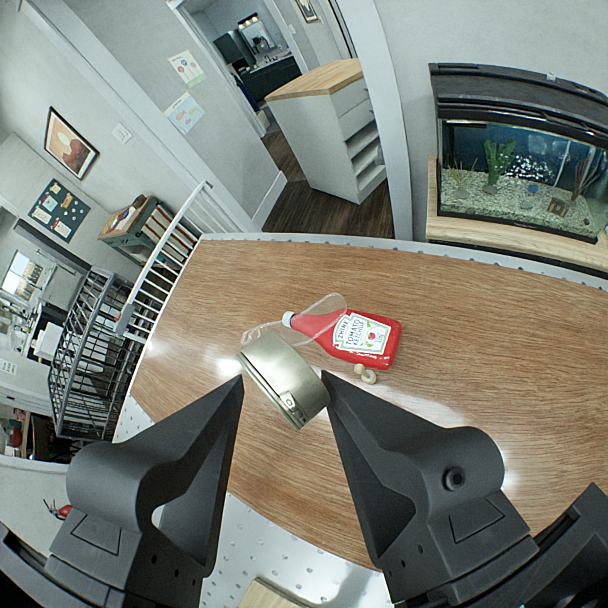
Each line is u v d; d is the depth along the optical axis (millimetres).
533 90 190
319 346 407
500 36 194
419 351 332
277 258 542
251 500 321
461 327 317
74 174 1466
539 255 393
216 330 524
